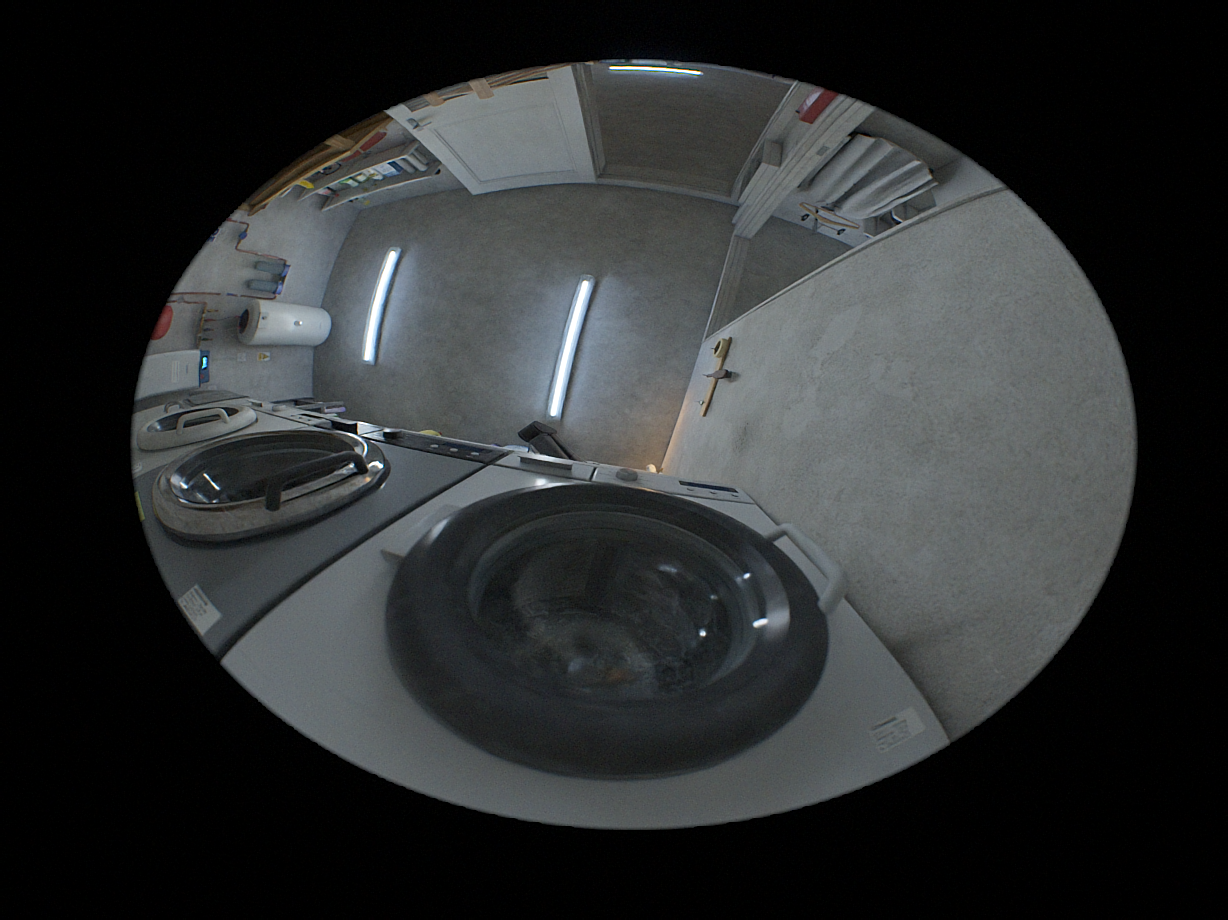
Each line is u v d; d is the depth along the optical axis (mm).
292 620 84
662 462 1932
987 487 147
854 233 1125
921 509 217
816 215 875
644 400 1766
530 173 941
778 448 560
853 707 91
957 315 178
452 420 1807
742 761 58
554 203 1226
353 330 1505
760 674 123
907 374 266
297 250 783
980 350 158
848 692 110
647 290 1499
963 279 151
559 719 77
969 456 174
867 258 313
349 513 246
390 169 526
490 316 1542
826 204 800
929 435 228
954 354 194
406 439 547
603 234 1343
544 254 1390
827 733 69
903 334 269
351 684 63
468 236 1296
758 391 721
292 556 144
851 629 195
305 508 194
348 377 1650
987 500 143
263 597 83
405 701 71
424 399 1743
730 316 1556
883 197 546
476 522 260
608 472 598
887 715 68
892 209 636
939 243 160
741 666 141
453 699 73
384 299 1413
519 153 708
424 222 1199
